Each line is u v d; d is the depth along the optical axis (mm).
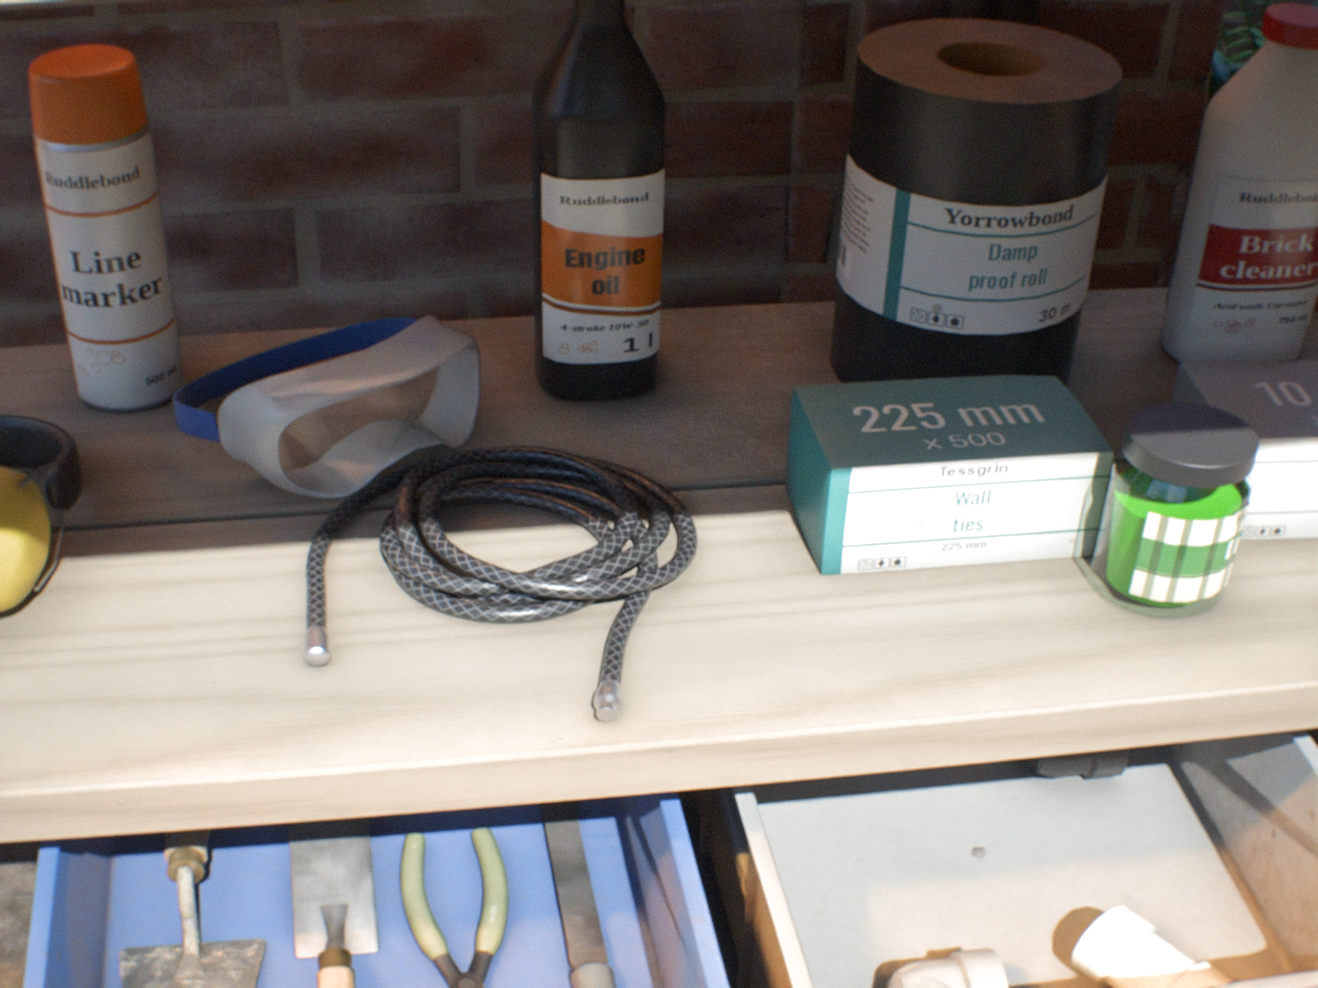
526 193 1288
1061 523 994
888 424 986
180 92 1195
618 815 1168
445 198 1280
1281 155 1097
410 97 1227
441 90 1227
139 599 955
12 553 900
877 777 1206
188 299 1296
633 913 1098
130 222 1039
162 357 1103
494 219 1295
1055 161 1027
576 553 1002
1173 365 1199
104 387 1099
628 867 1129
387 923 1084
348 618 947
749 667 923
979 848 1151
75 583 965
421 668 915
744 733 882
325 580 966
